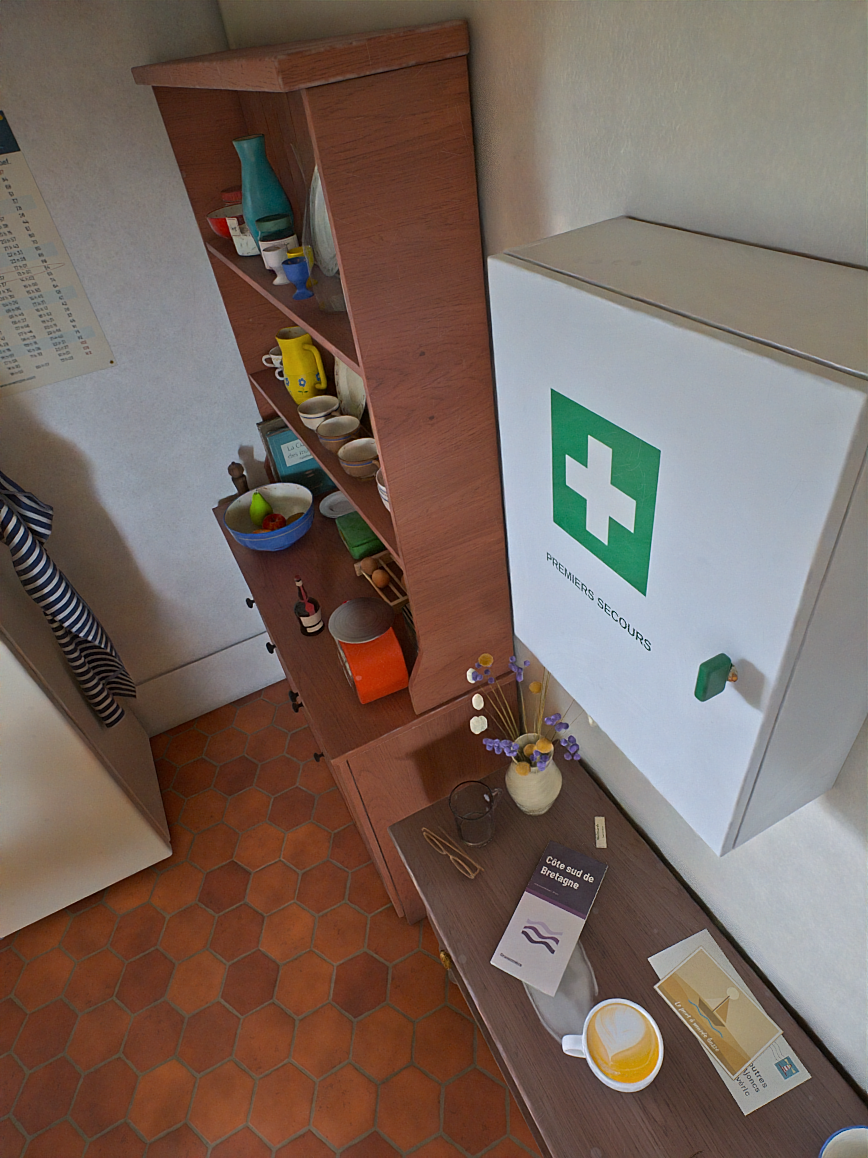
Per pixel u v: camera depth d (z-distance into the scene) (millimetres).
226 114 1578
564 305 549
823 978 882
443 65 766
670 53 551
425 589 1213
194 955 1957
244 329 1861
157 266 1757
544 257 596
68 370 1798
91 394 1856
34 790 1774
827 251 498
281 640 1635
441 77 771
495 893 1163
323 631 1638
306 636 1633
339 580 1779
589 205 704
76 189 1598
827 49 447
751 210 540
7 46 1422
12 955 2031
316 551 1891
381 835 1600
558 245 617
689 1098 915
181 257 1770
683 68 546
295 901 2038
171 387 1939
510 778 1217
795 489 413
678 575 555
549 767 1187
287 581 1806
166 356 1887
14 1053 1825
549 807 1244
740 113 517
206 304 1859
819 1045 959
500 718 1547
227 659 2566
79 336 1765
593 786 1292
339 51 707
